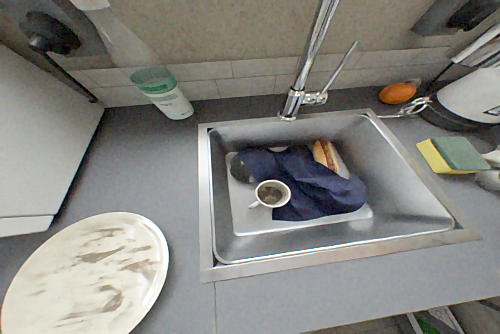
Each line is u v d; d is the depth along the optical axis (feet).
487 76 0.770
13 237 0.660
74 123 0.812
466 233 0.664
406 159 0.861
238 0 0.643
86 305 0.532
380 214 1.086
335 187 0.922
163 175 0.815
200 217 0.698
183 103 0.848
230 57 0.884
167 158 0.871
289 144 1.443
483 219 0.699
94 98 0.829
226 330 0.514
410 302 0.551
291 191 1.256
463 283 0.579
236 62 0.878
